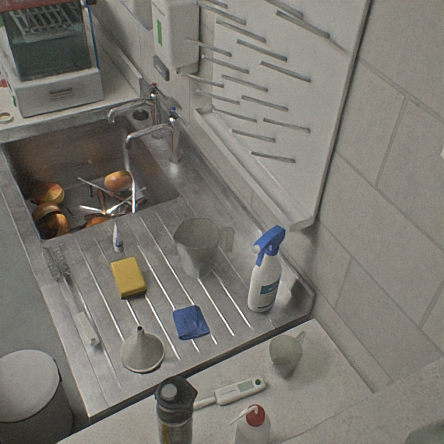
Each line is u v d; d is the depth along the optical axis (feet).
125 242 5.139
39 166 6.470
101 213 6.388
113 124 6.595
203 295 4.752
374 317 3.854
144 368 4.201
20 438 6.077
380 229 3.462
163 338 4.436
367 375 4.209
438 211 2.972
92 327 4.383
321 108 3.524
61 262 4.793
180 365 4.276
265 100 4.125
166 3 4.553
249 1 3.895
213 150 5.458
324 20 3.233
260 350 4.402
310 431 1.851
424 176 2.978
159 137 6.253
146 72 6.513
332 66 3.295
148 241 5.162
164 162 5.984
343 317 4.235
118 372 4.214
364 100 3.207
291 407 4.087
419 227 3.142
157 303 4.671
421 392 1.973
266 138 4.121
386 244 3.458
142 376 4.199
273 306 4.708
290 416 4.040
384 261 3.535
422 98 2.819
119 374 4.203
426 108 2.816
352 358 4.325
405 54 2.829
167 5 4.544
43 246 5.059
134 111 6.619
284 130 4.017
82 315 4.454
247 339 4.467
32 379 5.957
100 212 6.592
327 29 3.234
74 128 6.373
